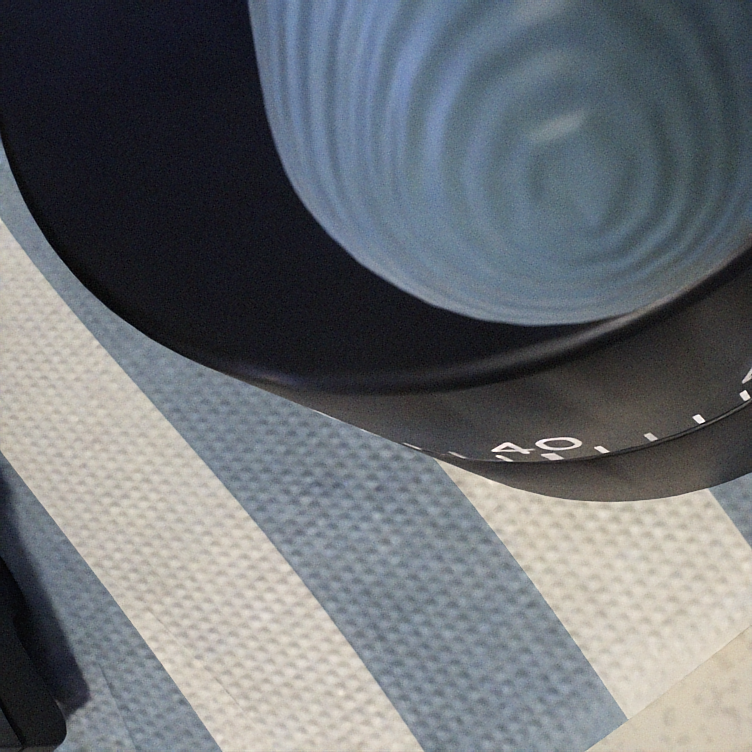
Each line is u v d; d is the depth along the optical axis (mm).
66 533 136
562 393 69
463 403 69
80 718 130
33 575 136
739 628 105
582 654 110
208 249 73
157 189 75
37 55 82
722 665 106
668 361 68
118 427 136
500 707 112
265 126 73
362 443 123
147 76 77
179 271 73
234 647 124
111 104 78
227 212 73
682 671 106
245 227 72
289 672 121
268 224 71
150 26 78
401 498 120
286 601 123
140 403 135
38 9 83
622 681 108
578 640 110
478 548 116
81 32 81
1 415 142
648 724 107
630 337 62
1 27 84
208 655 125
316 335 69
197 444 131
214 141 74
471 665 114
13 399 142
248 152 73
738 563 106
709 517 108
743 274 61
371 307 68
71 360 140
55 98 80
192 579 128
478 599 115
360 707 117
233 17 76
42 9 83
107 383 137
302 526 124
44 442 139
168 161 75
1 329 145
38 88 81
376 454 122
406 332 66
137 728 127
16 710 118
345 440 124
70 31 81
